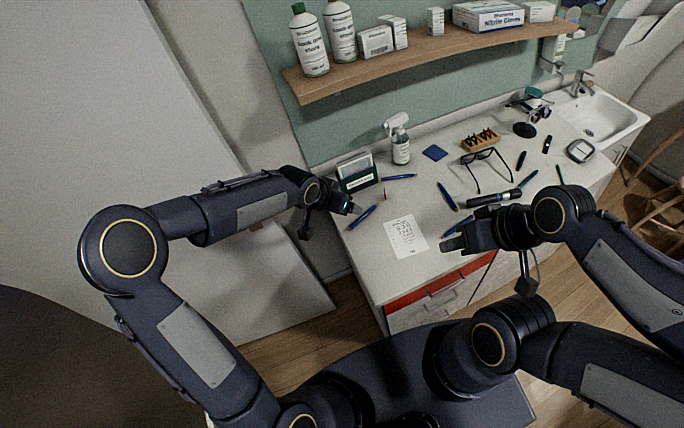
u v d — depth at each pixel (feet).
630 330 3.682
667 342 0.528
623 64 4.044
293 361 4.949
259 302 4.167
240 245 3.042
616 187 5.472
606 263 0.696
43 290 2.539
